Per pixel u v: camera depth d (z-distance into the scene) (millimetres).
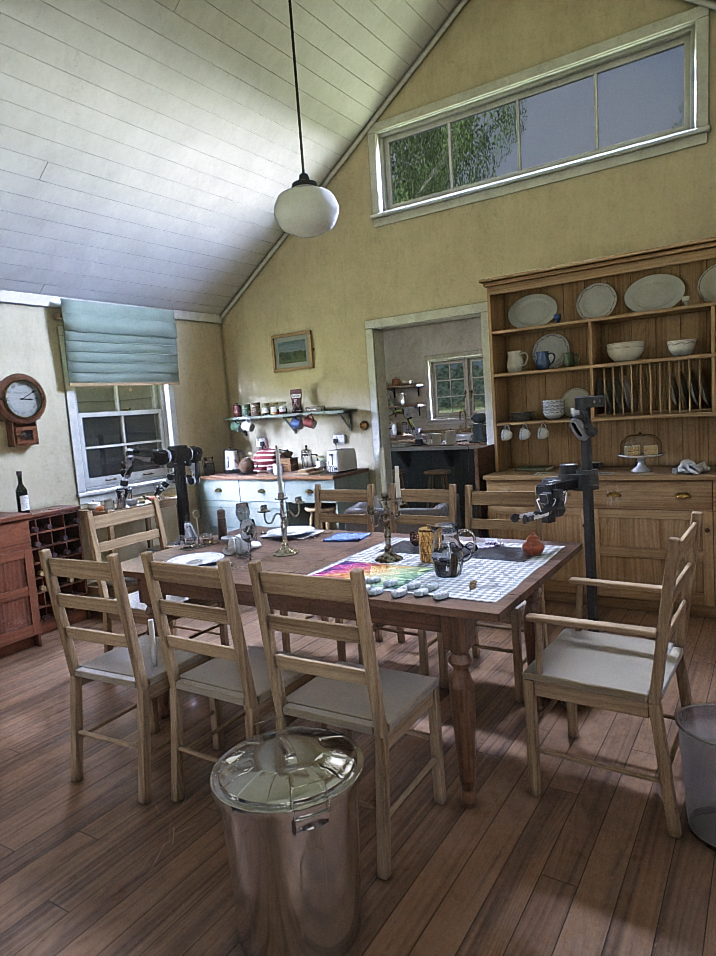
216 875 2093
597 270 4228
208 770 2703
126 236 4841
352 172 5447
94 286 5092
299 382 6012
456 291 5087
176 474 5000
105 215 4569
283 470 5938
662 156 4237
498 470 4754
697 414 4027
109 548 3702
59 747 3000
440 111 4981
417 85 5055
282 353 6060
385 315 5447
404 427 10703
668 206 4251
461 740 2295
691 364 4262
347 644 3997
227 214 5249
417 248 5218
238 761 1805
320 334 5821
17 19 3267
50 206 4260
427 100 5026
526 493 3405
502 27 4669
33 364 4831
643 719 2866
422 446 7738
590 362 4323
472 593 2293
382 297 5441
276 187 5307
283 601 2692
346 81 4788
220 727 2688
